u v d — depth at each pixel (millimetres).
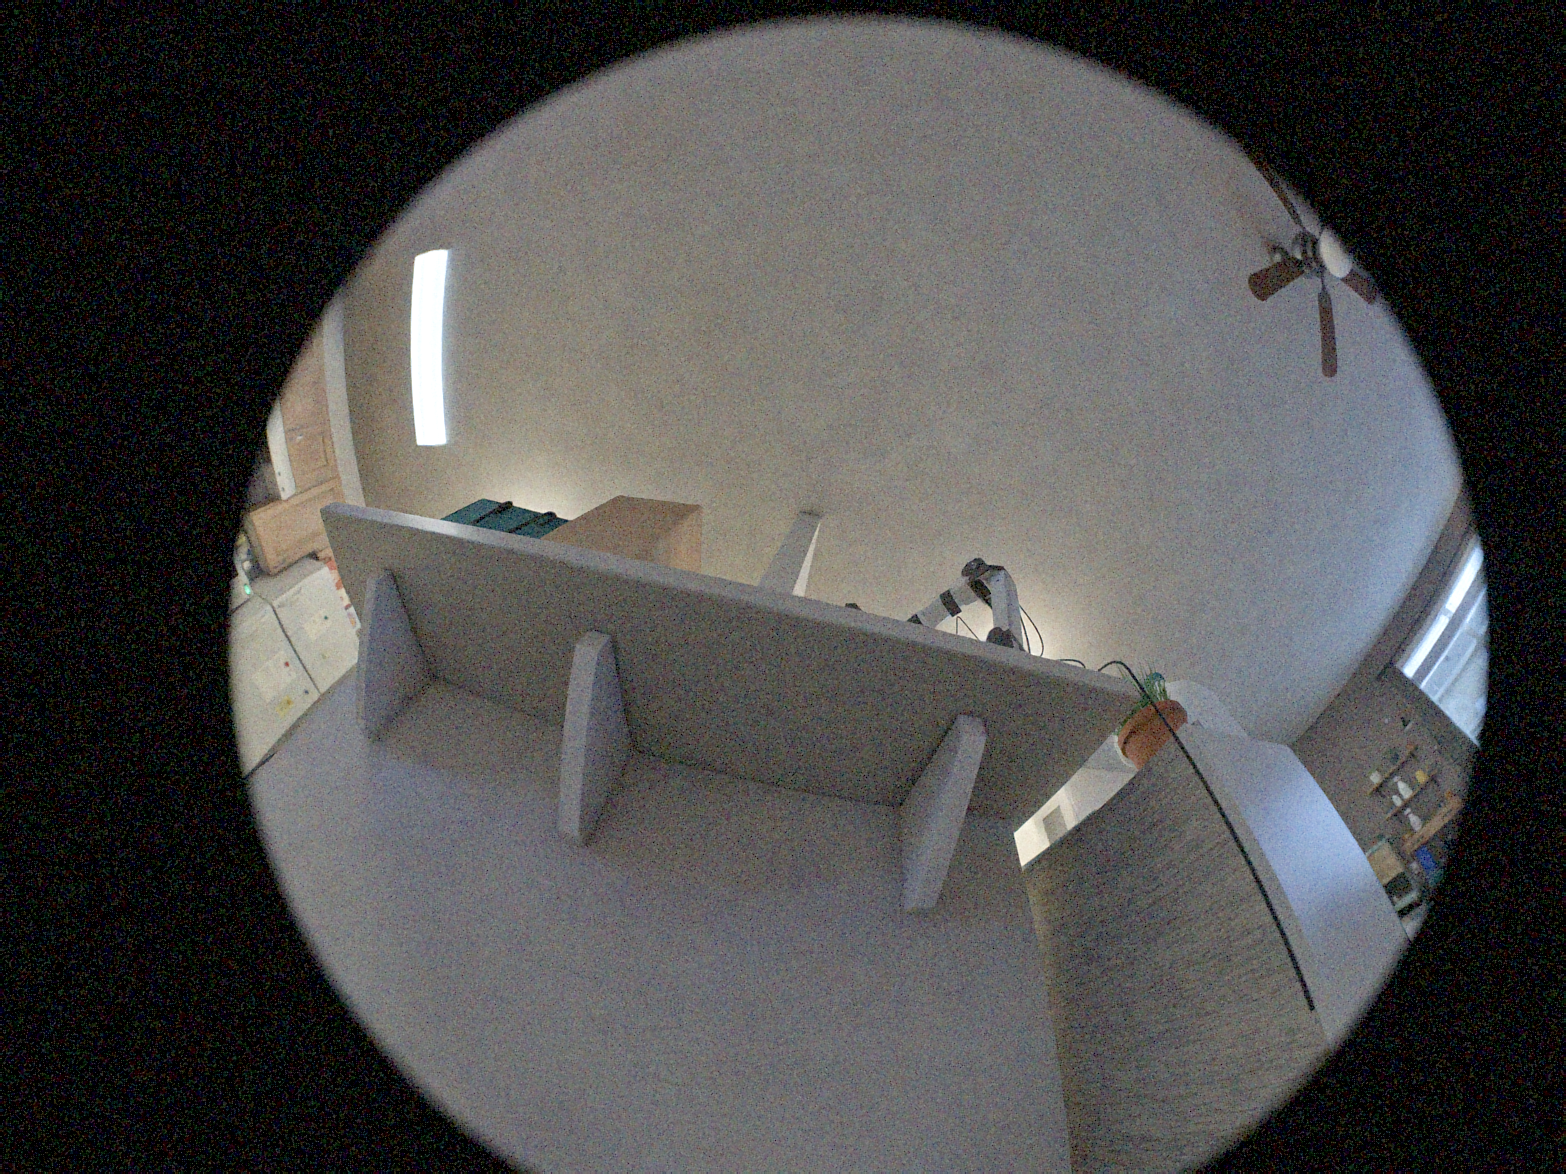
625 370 1406
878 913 410
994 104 653
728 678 409
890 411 1554
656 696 431
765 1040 264
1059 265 1100
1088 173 799
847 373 1461
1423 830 1080
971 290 1219
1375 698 2023
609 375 1411
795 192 975
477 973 203
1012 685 404
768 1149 173
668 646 386
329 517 264
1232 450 1450
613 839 389
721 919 358
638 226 1000
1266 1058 108
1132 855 367
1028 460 1643
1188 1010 205
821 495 1790
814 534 1627
